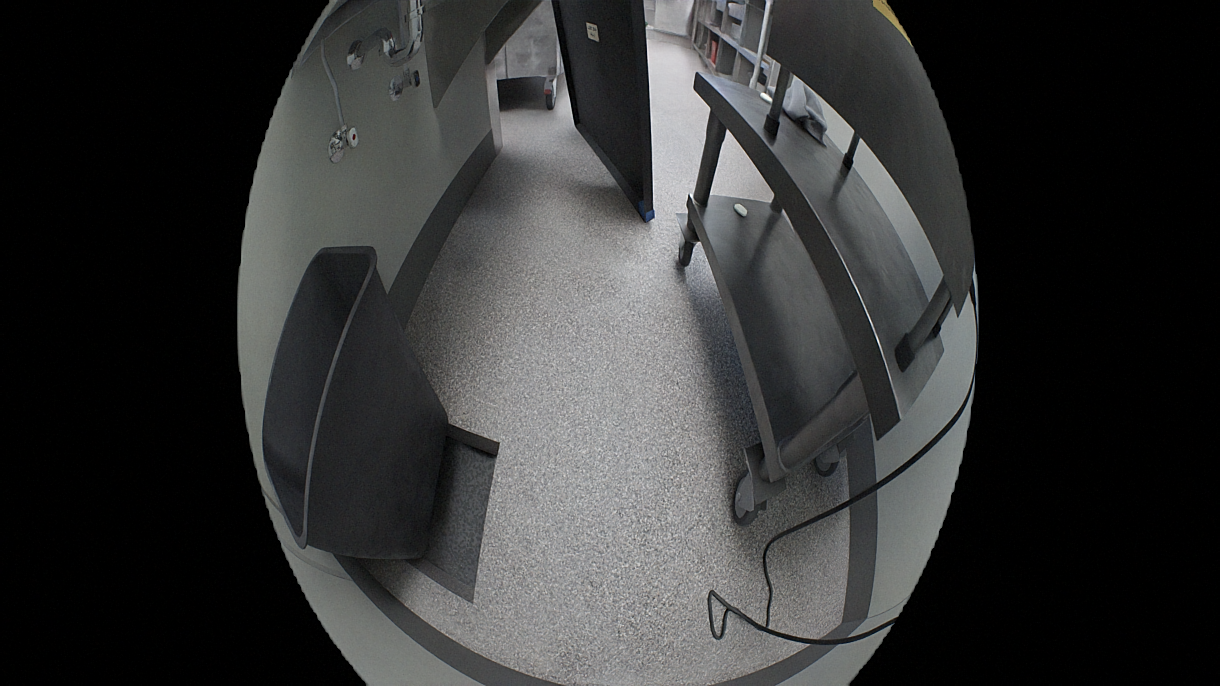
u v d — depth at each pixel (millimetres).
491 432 567
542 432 580
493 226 878
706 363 682
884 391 157
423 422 443
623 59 639
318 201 282
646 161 755
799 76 239
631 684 321
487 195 963
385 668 95
